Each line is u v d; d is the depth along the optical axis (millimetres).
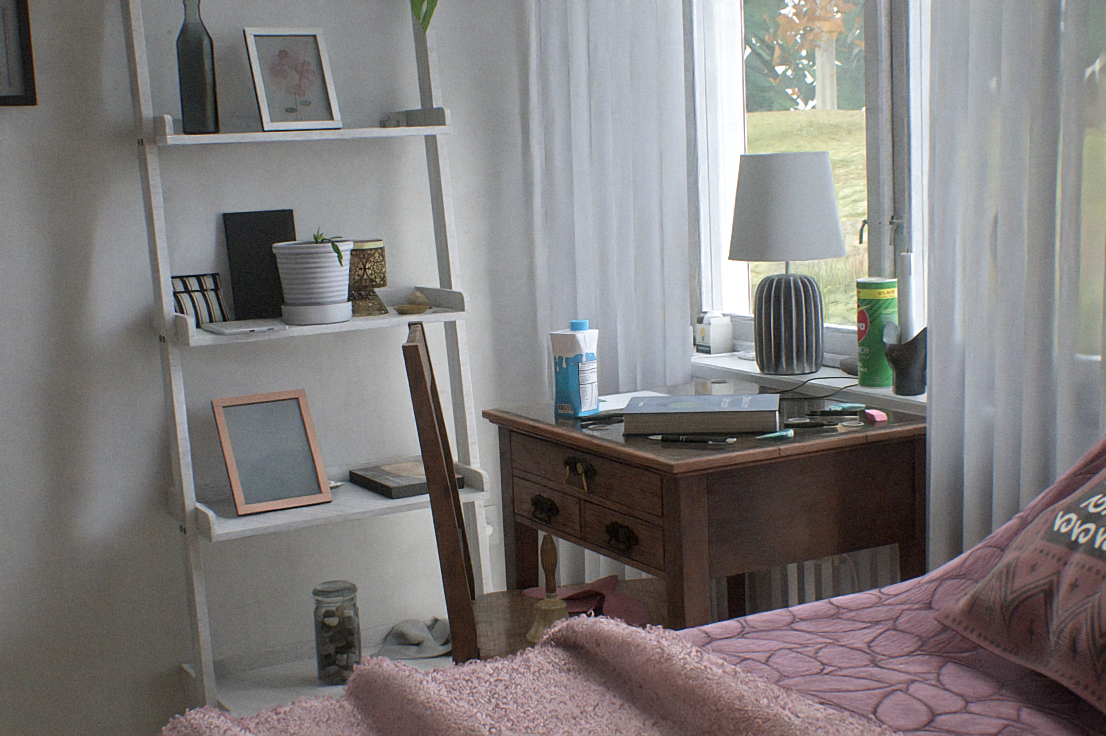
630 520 2378
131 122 2971
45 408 2949
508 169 3344
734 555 2314
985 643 1505
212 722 1377
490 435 3386
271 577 3188
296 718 1453
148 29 2969
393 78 3204
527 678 1545
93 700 3045
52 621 2994
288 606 3211
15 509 2942
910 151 2738
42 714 3002
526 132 3356
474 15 3274
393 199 3230
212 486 3096
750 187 2821
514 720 1433
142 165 2893
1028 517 1710
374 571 3291
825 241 2804
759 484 2322
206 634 2896
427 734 1342
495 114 3318
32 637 2979
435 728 1332
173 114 3006
